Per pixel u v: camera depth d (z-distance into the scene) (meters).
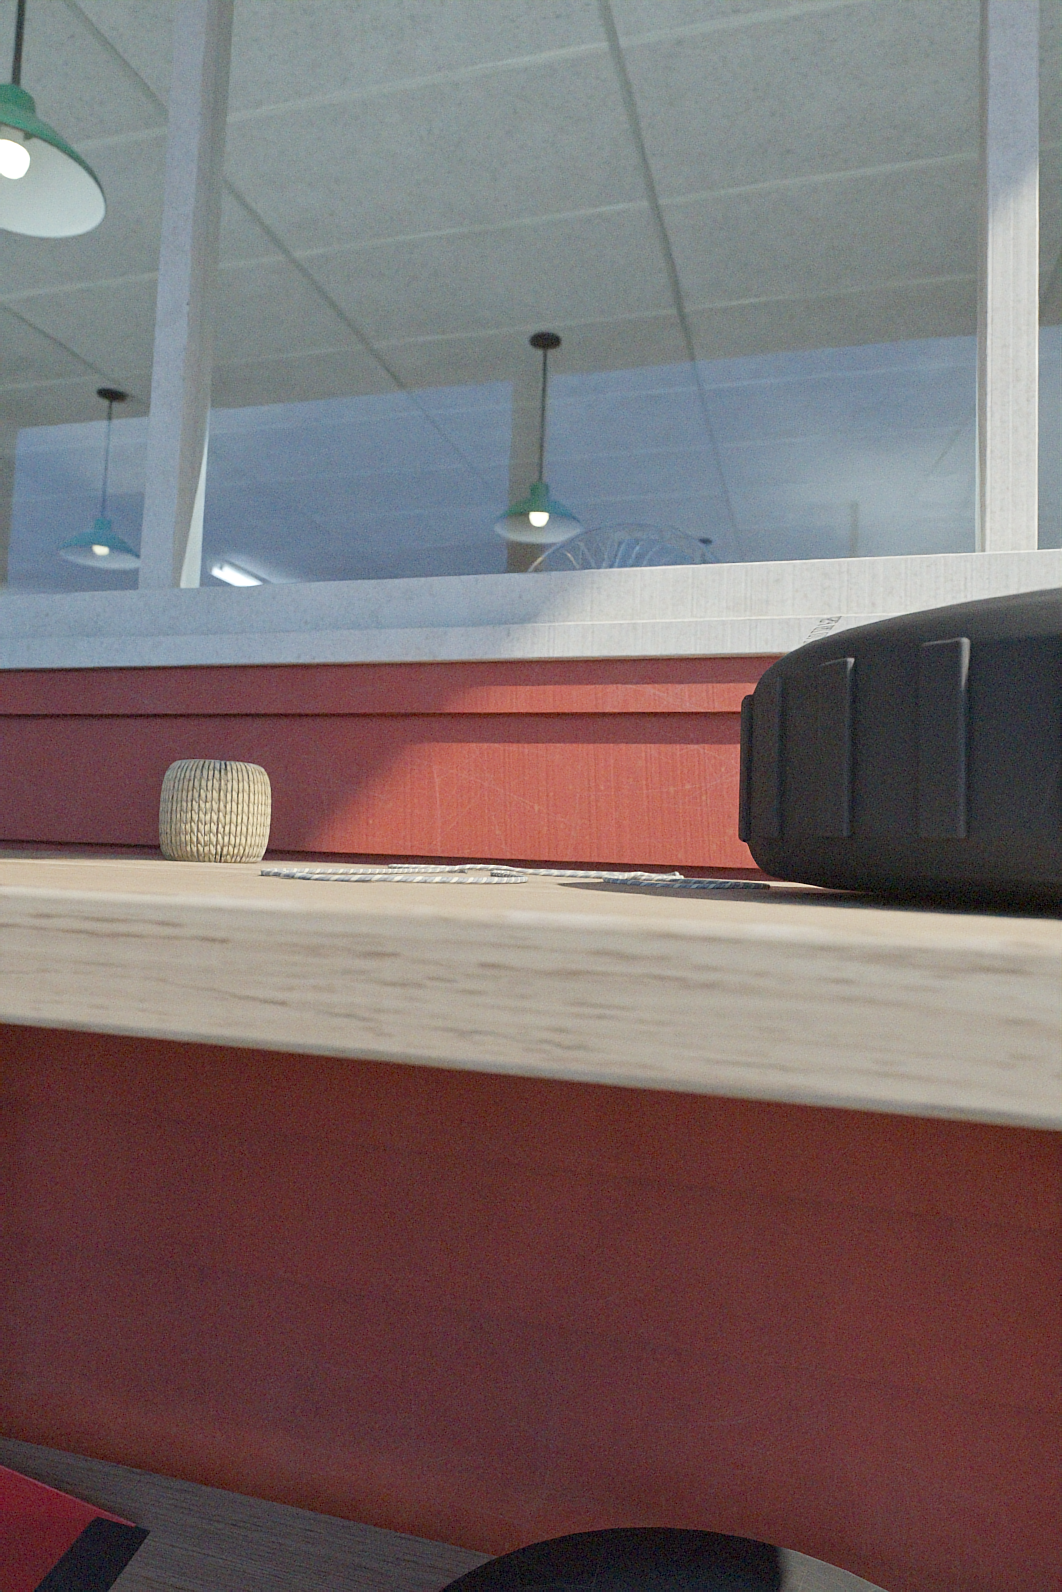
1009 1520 0.720
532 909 0.251
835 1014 0.223
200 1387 0.901
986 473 0.836
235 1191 0.911
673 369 4.051
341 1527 0.766
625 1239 0.812
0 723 1.028
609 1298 0.808
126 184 3.034
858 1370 0.752
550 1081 0.838
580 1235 0.822
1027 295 0.837
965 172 2.846
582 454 4.941
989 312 0.844
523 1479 0.814
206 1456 0.901
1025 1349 0.725
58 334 3.954
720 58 2.475
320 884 0.366
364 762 0.908
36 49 2.527
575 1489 0.802
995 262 0.846
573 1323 0.813
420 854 0.879
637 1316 0.800
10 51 2.536
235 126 2.772
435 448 4.934
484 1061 0.245
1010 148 0.849
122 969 0.275
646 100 2.621
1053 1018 0.211
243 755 0.944
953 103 2.592
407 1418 0.847
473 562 6.846
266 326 3.834
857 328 3.691
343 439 4.867
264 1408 0.882
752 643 0.807
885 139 2.729
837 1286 0.765
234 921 0.267
